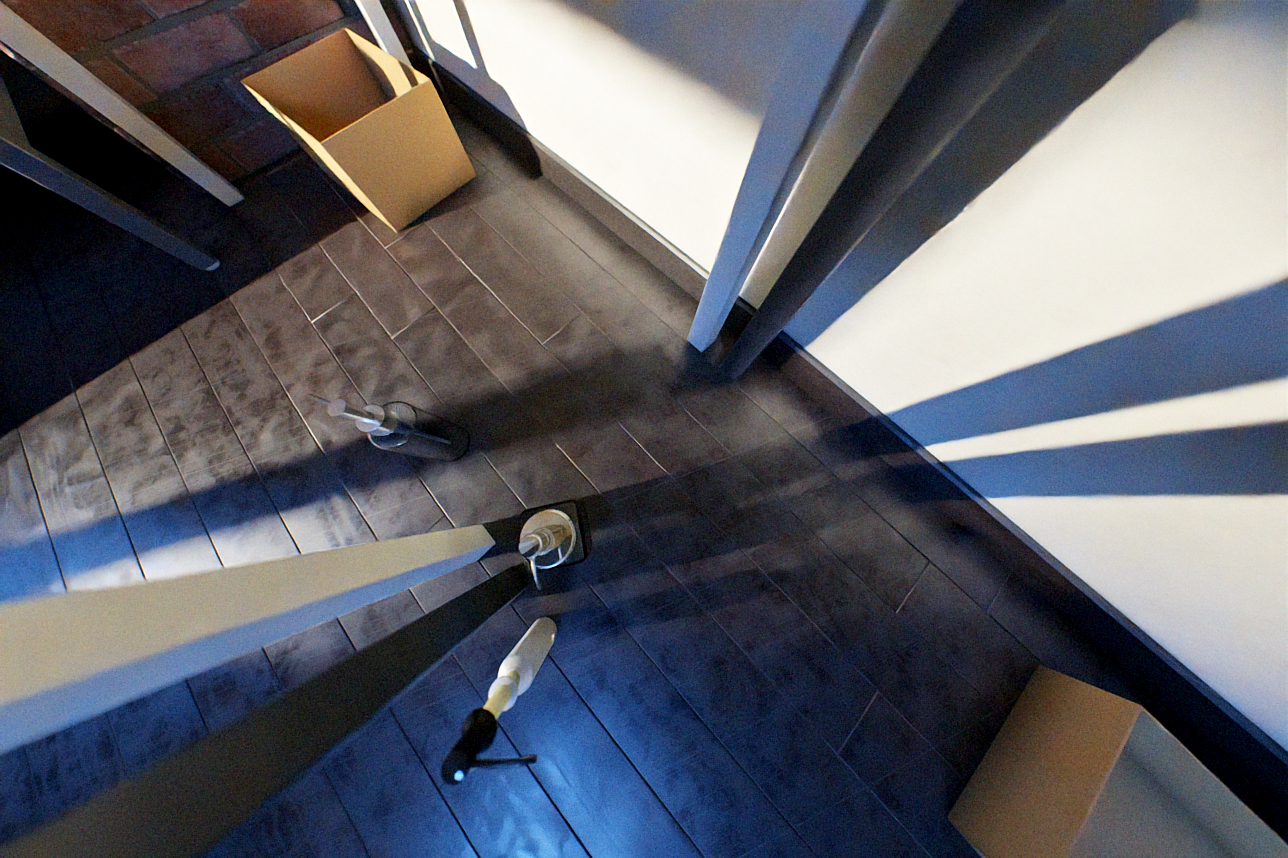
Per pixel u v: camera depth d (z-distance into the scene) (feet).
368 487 1.531
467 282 1.915
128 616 0.395
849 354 1.349
